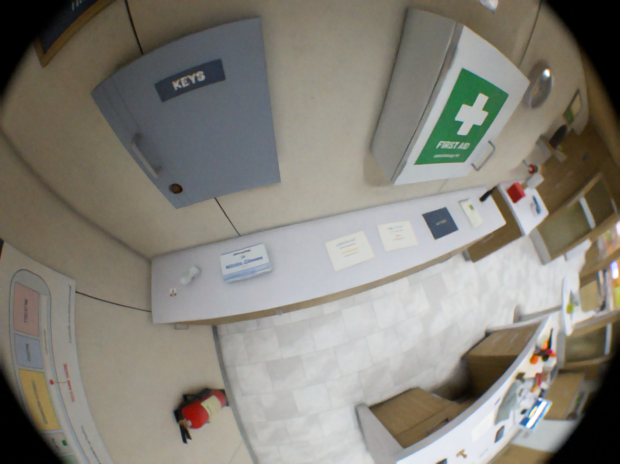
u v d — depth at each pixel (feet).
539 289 4.920
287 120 1.472
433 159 1.474
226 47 0.604
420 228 3.115
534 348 1.713
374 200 3.095
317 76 1.150
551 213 4.763
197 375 3.088
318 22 0.750
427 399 2.957
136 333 1.964
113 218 1.697
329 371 4.543
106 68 0.462
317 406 4.046
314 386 4.341
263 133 1.177
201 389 2.953
